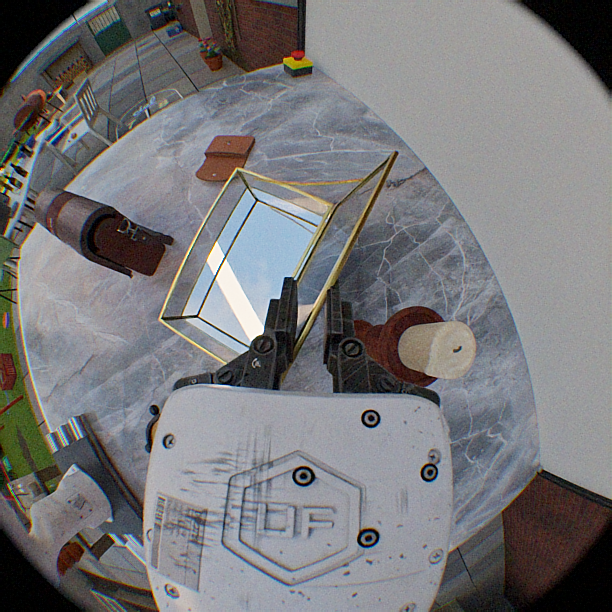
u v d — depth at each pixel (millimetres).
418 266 434
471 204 403
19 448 1042
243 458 58
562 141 126
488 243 413
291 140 462
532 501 708
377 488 51
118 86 1652
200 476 53
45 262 422
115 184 448
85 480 297
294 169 452
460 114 277
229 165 449
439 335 137
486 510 367
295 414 68
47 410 373
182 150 458
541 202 232
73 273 420
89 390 390
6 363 1148
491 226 381
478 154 306
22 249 426
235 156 445
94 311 411
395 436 62
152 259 399
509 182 278
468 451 392
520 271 354
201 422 65
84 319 409
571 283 231
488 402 405
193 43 1760
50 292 413
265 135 463
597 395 183
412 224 443
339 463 57
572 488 193
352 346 105
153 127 472
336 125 471
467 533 357
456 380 411
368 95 446
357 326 407
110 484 321
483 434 397
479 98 213
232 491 51
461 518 367
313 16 301
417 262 435
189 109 478
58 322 405
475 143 295
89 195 446
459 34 128
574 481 203
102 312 412
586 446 193
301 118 472
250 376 93
